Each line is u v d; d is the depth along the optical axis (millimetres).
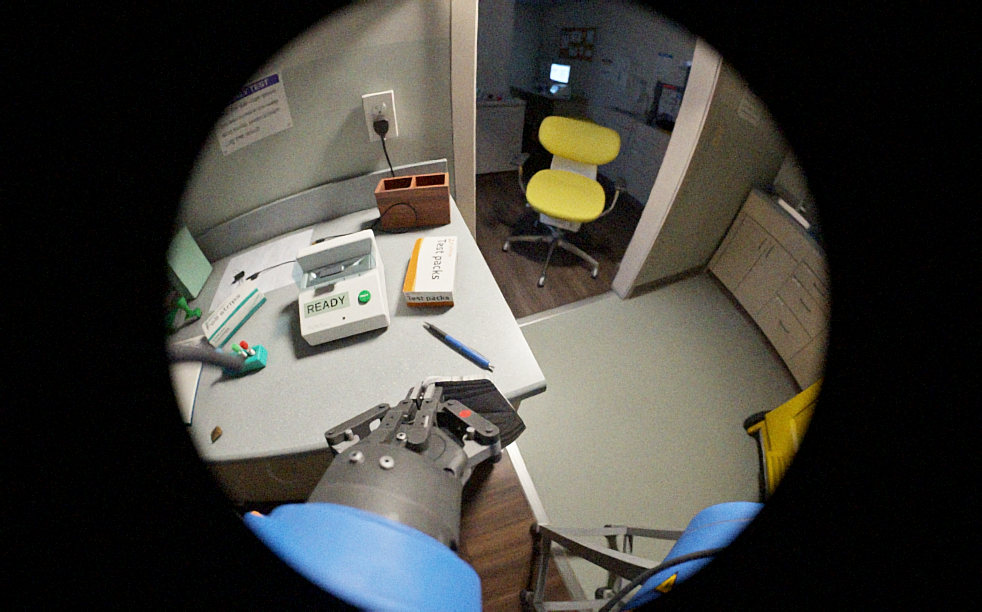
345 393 349
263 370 353
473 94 542
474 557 785
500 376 383
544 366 1379
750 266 1459
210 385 313
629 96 2479
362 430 171
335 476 89
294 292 469
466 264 532
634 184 2421
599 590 636
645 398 1258
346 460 100
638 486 968
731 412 1163
